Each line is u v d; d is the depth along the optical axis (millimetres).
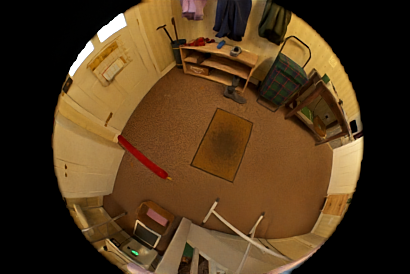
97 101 480
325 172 869
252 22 362
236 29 453
